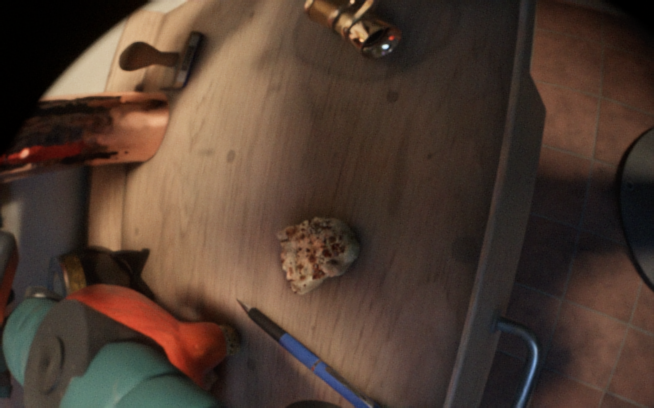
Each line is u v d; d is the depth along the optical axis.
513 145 0.173
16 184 0.212
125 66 0.186
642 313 0.914
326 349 0.262
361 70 0.185
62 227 0.291
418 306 0.221
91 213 0.306
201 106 0.247
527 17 0.131
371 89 0.187
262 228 0.256
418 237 0.208
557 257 0.990
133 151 0.263
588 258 0.947
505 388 1.188
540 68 0.795
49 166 0.195
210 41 0.221
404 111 0.185
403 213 0.207
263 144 0.233
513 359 1.148
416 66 0.170
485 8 0.137
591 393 1.057
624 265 0.900
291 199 0.237
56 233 0.287
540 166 0.921
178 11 0.223
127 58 0.179
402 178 0.200
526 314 1.087
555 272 1.007
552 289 1.027
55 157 0.192
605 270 0.933
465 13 0.143
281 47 0.199
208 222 0.279
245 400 0.320
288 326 0.271
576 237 0.945
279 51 0.201
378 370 0.247
